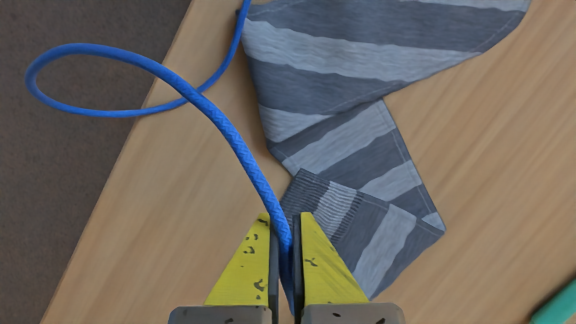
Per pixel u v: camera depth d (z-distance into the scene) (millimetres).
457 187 266
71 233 1073
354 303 84
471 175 264
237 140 101
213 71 227
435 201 268
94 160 1012
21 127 969
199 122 236
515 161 263
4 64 918
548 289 302
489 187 268
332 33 220
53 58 141
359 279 270
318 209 258
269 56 211
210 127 237
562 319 292
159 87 227
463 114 249
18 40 904
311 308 82
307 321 80
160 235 258
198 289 275
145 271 266
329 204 256
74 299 269
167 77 110
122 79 952
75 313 272
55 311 270
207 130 238
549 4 231
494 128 254
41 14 890
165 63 223
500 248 286
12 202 1030
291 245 105
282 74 215
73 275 262
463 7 225
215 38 221
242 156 101
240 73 228
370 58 227
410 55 231
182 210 254
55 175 1016
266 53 210
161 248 262
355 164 248
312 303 86
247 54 212
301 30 219
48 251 1085
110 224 253
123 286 269
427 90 242
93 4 892
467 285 294
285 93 218
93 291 268
